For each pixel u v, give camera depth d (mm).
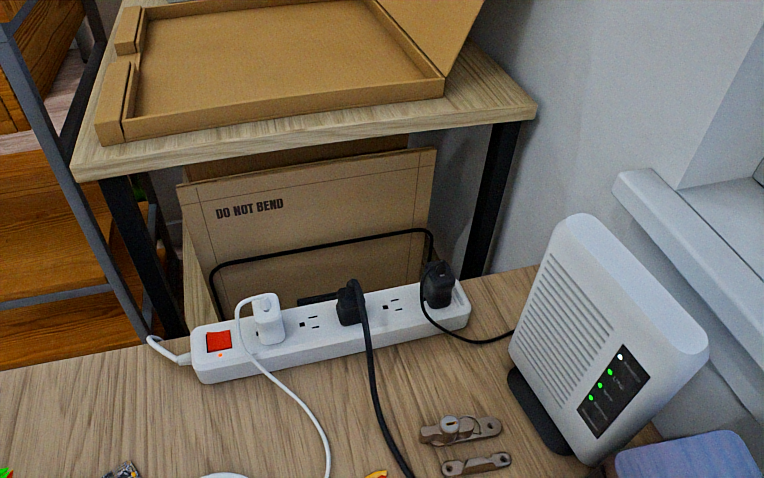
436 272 485
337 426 444
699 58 357
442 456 430
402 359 498
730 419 386
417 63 589
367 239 712
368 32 662
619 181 422
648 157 433
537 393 456
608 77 462
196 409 444
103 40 1011
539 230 643
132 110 486
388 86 517
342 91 504
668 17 376
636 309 316
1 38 560
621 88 448
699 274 352
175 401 448
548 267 392
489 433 442
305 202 645
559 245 372
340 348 483
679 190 409
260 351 456
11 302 854
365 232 719
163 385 458
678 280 409
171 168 1402
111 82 493
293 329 476
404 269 806
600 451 389
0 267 878
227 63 579
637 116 436
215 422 437
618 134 466
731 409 384
